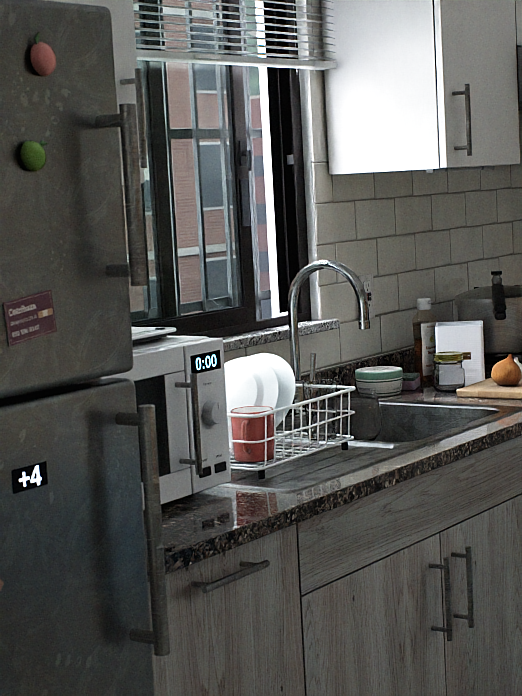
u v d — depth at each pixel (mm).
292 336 3345
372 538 2731
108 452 1959
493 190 4399
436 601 2938
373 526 2733
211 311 3351
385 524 2768
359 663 2703
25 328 1824
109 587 1967
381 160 3550
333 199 3684
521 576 3254
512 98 3725
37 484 1850
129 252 1914
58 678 1890
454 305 4212
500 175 4432
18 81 1809
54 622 1882
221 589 2353
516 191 4523
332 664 2628
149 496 1947
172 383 2469
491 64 3626
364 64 3545
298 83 3595
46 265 1856
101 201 1937
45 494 1863
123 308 1978
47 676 1874
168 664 2248
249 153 3405
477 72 3567
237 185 3417
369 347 3838
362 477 2655
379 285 3871
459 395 3527
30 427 1839
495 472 3139
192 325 3286
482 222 4343
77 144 1897
